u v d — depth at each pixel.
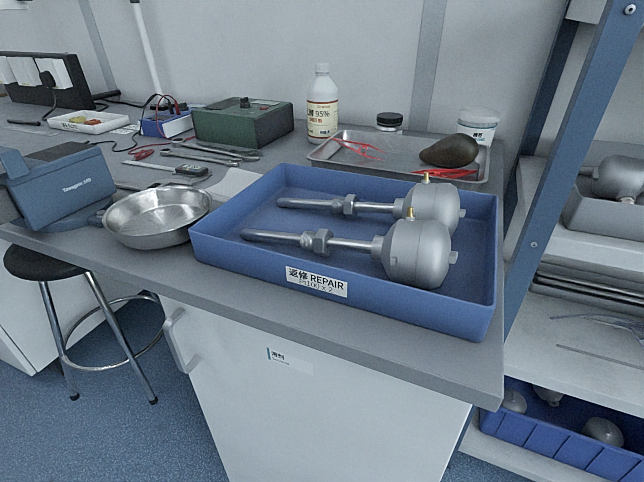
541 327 0.806
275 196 0.609
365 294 0.364
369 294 0.362
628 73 0.705
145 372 1.296
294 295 0.402
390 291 0.348
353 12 0.846
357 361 0.348
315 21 0.892
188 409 1.173
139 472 1.014
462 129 0.754
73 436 1.104
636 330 0.738
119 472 1.015
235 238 0.499
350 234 0.503
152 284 0.435
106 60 1.237
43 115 1.100
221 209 0.485
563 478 0.863
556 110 0.785
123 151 0.828
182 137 0.913
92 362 1.336
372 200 0.583
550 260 0.972
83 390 1.238
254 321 0.385
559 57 0.732
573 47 0.718
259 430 0.630
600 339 0.775
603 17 0.409
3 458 1.052
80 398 1.212
